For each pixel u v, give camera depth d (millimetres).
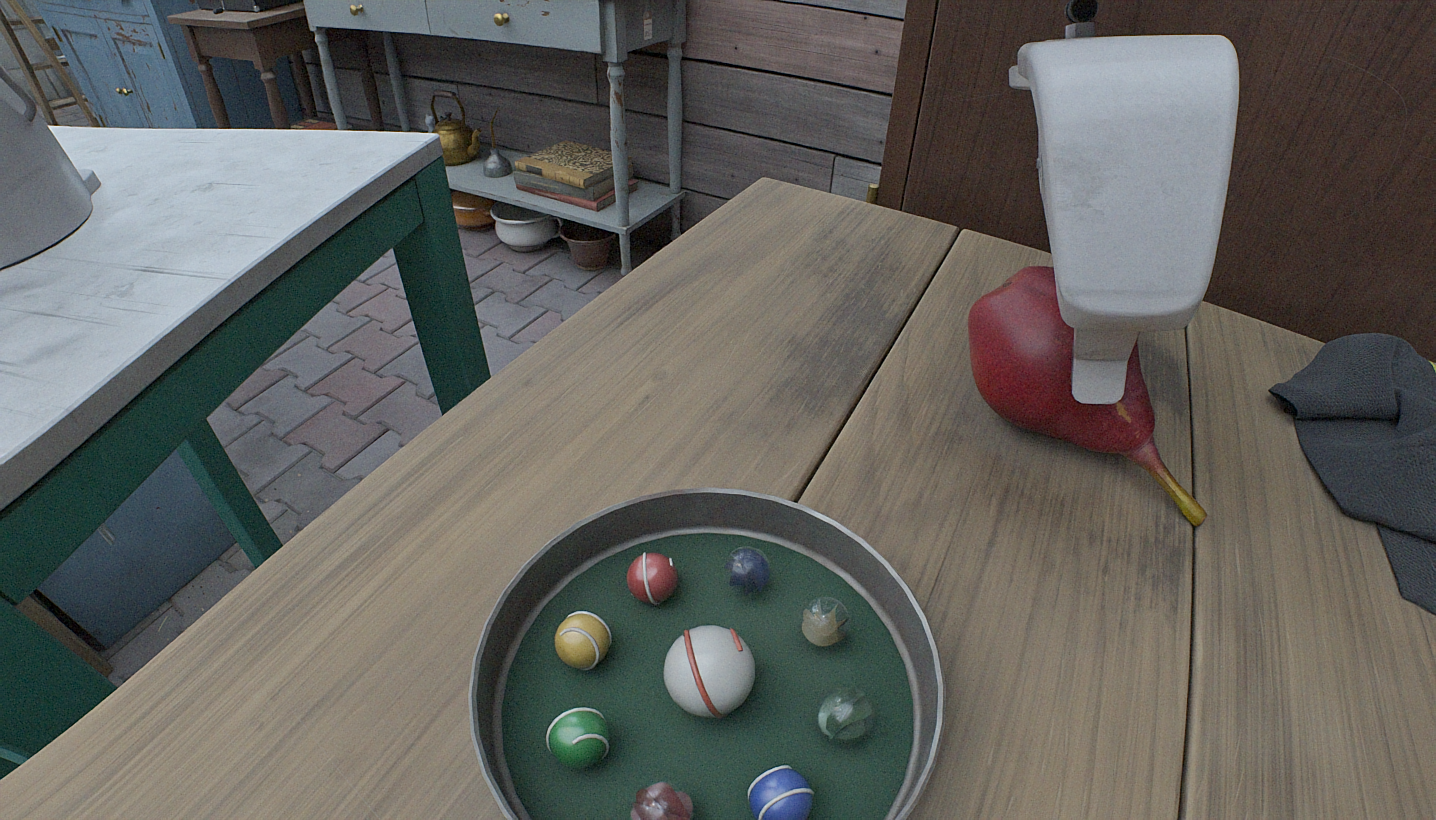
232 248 310
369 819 154
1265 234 376
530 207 1836
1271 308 398
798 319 343
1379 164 323
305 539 221
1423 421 276
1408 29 284
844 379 307
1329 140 330
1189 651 206
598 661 184
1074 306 168
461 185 1916
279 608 199
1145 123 145
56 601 868
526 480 250
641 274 369
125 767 153
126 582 969
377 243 398
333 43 2243
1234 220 382
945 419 290
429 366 534
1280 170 352
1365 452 262
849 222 434
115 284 281
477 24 1535
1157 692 194
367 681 184
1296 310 391
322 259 351
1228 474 271
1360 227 345
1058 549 237
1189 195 147
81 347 242
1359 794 164
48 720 212
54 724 214
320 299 355
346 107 2410
